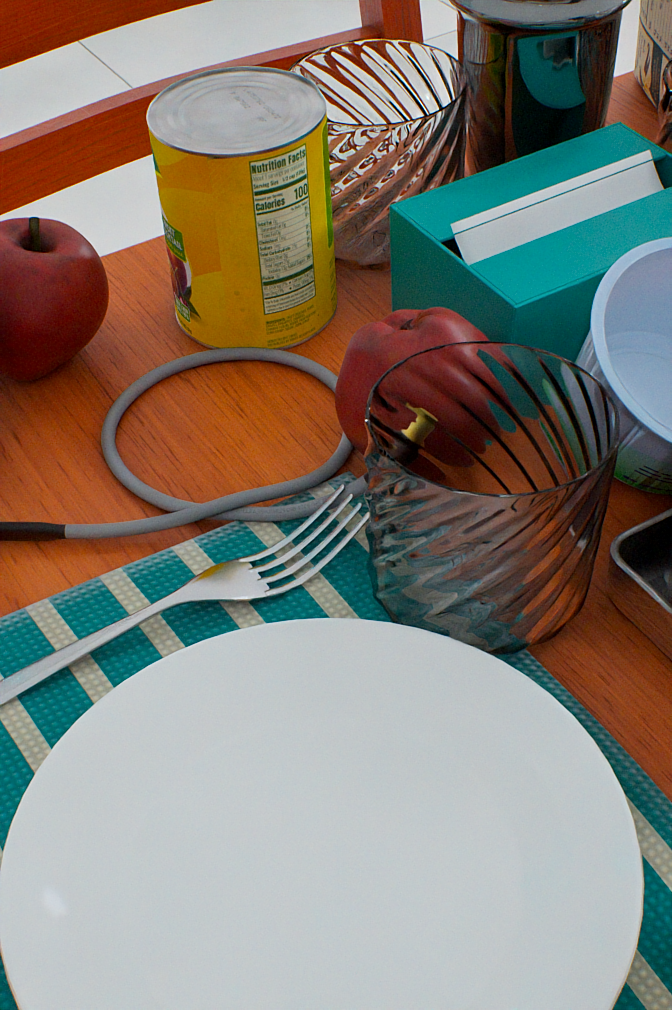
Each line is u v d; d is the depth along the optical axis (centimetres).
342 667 49.5
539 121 67.0
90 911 43.5
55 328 61.6
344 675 49.4
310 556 55.0
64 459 61.0
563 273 58.6
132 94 100.6
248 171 59.1
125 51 254.3
